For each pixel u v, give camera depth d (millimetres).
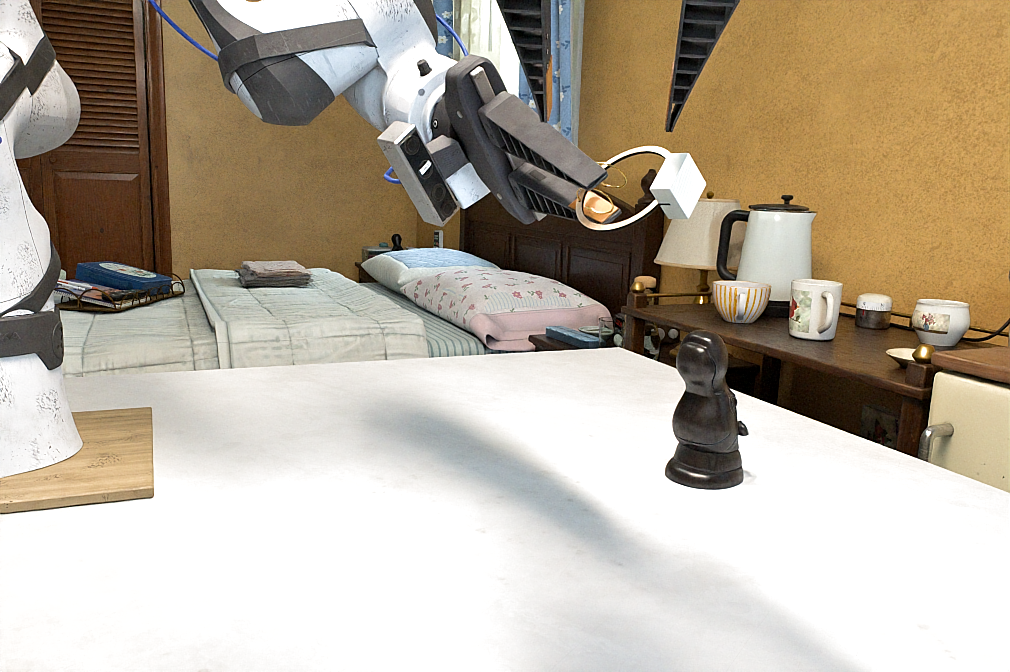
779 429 999
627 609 561
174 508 703
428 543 652
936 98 1565
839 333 1485
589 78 2737
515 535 672
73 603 544
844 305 1715
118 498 711
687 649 515
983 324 1498
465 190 753
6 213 711
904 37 1623
